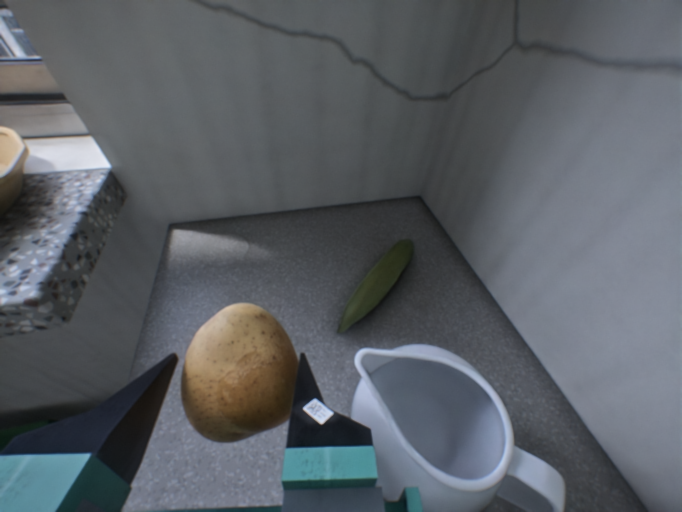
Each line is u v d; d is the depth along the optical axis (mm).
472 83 357
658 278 205
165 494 227
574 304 270
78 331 586
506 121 315
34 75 387
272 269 392
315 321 340
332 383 292
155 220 440
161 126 347
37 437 114
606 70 216
